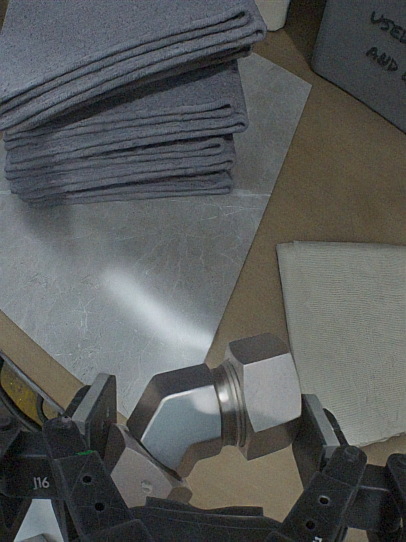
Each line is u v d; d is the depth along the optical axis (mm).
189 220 305
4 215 292
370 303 288
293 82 386
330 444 107
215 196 316
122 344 263
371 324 281
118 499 72
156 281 283
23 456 93
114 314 270
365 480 95
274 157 339
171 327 271
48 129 244
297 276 289
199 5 201
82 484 74
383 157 363
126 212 302
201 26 198
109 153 266
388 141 374
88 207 301
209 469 238
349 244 306
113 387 141
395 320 282
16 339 256
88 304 271
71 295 272
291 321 276
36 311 264
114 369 256
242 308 283
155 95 249
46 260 280
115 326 267
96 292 275
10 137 244
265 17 405
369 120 383
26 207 296
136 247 292
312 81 394
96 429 118
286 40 421
